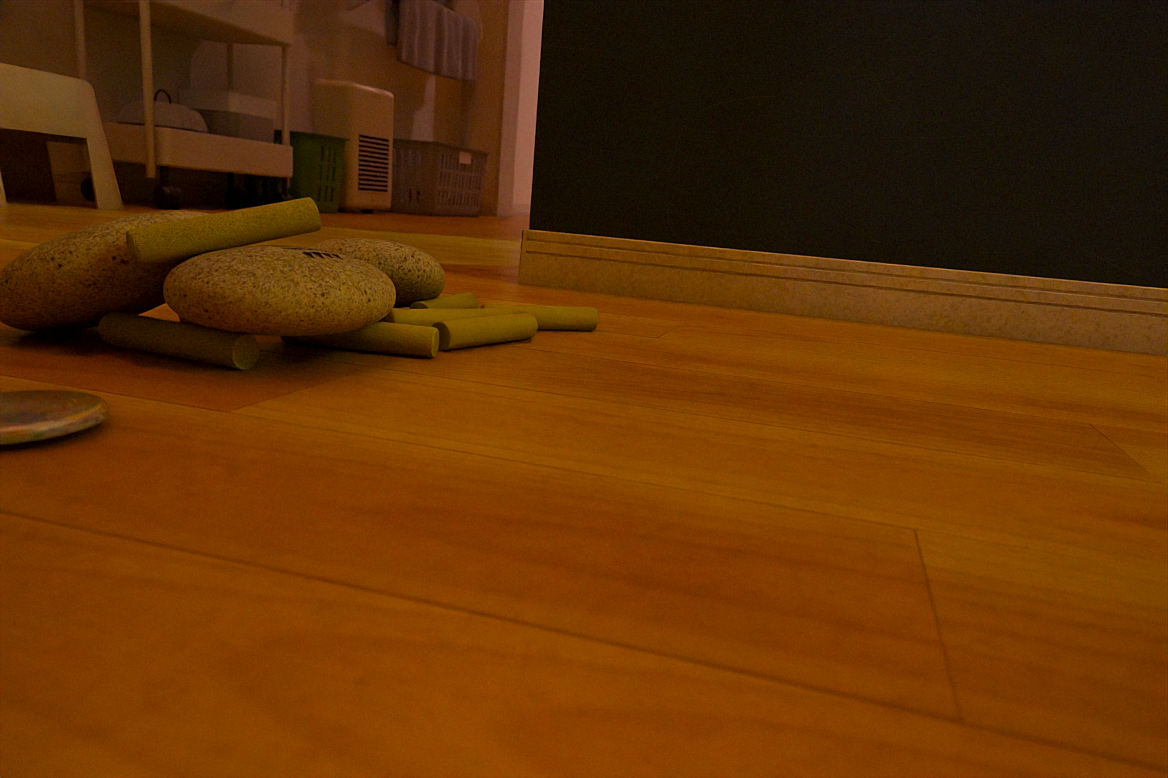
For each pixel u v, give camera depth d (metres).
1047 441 0.398
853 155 0.802
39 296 0.399
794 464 0.325
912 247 0.803
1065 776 0.150
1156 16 0.720
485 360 0.475
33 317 0.411
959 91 0.769
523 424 0.348
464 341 0.496
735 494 0.284
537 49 4.241
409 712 0.151
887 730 0.159
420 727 0.147
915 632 0.198
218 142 1.873
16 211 1.305
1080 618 0.213
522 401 0.387
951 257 0.795
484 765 0.139
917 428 0.401
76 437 0.285
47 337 0.436
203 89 2.143
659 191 0.858
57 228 1.078
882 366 0.572
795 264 0.830
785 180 0.823
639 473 0.298
